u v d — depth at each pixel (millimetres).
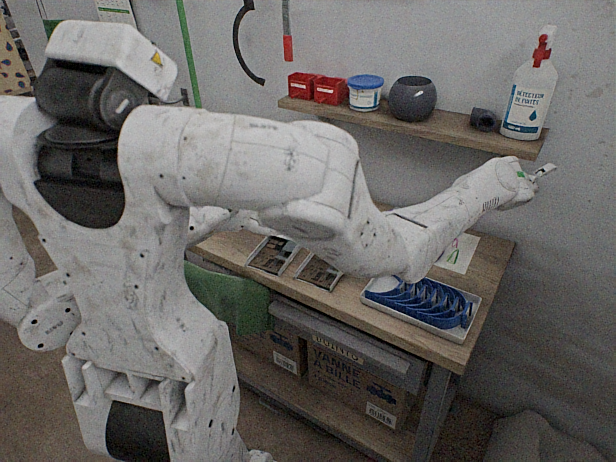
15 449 1589
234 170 391
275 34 1308
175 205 460
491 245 1193
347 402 1453
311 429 1608
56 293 654
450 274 1104
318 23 1211
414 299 990
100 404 616
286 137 398
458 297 976
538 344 1362
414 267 618
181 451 597
